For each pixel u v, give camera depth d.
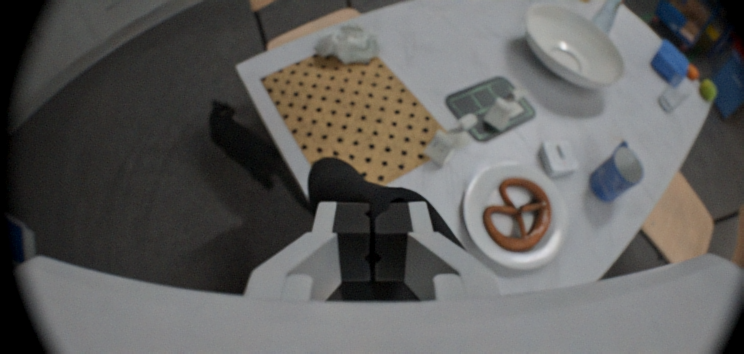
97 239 1.181
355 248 0.088
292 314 0.050
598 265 0.527
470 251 0.535
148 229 1.236
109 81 1.629
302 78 0.678
